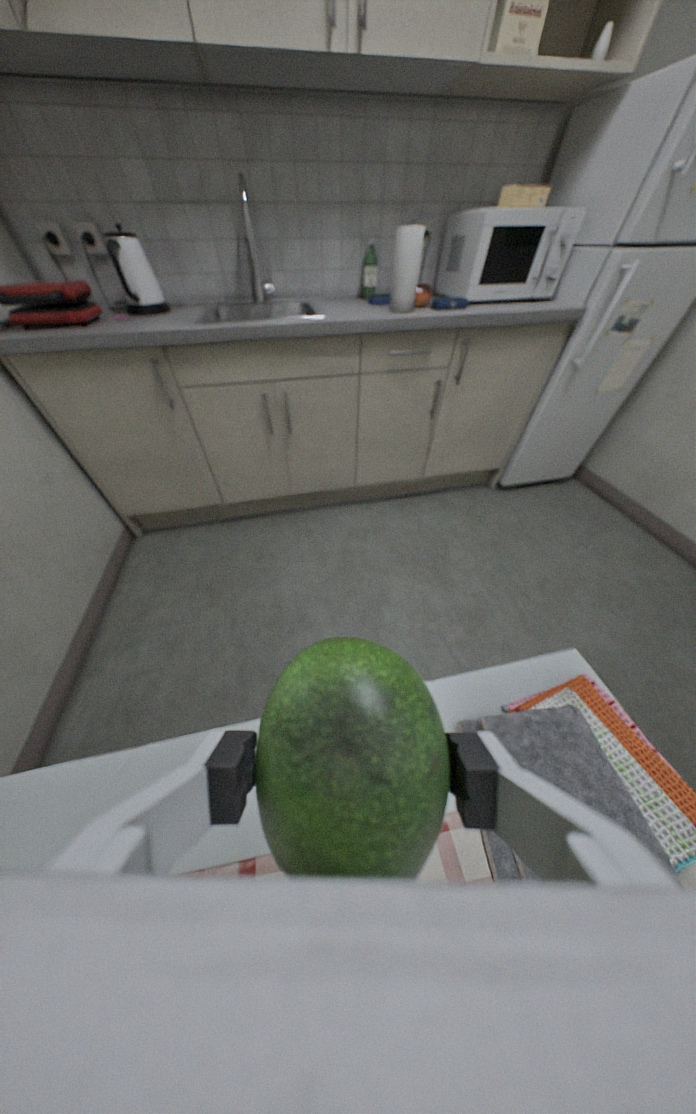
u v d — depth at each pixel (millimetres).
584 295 1215
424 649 1174
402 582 1403
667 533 1539
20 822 286
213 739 85
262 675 1111
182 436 1282
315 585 1396
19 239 1134
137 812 60
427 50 849
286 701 73
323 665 75
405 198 1258
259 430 1331
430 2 798
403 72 926
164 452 1317
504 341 1261
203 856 269
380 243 1345
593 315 1212
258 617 1281
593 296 1182
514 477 1817
